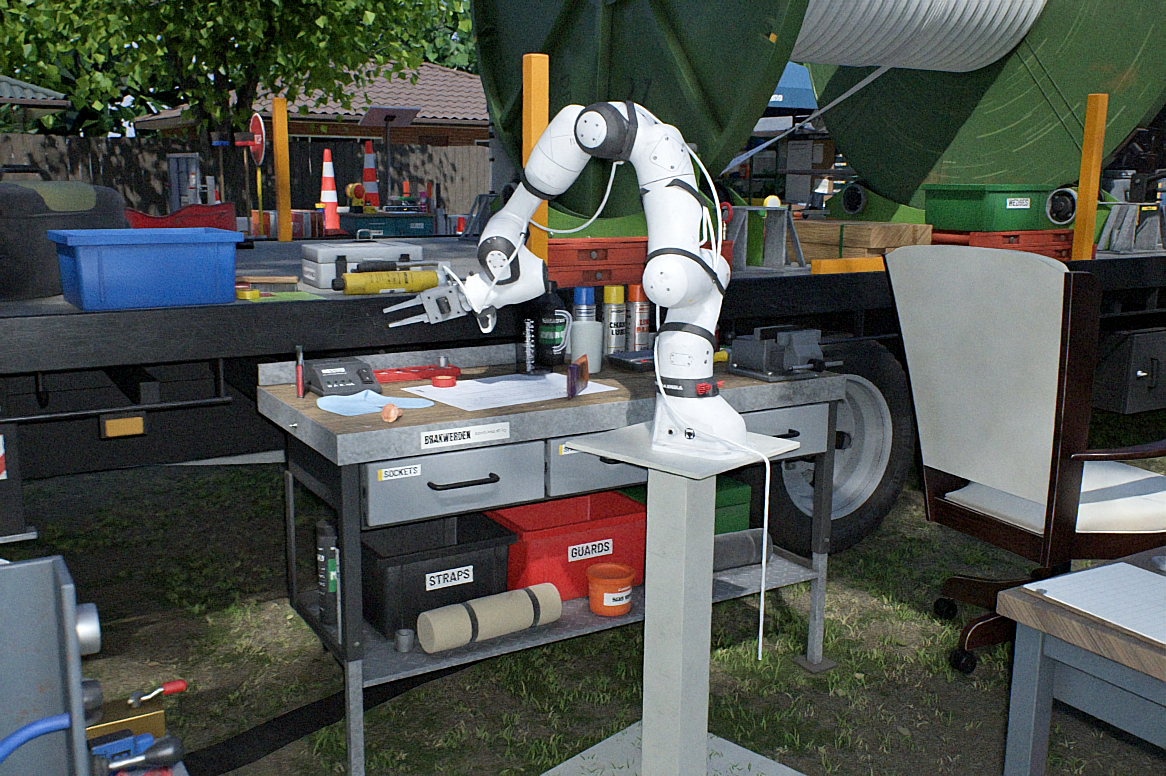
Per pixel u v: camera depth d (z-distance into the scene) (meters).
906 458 3.901
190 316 2.489
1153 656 1.337
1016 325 2.610
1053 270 2.464
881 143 5.873
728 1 3.718
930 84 5.564
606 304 2.965
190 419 3.295
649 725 2.335
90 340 2.389
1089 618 1.433
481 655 2.398
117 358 2.424
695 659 2.287
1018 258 2.543
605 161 4.451
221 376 2.560
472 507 2.301
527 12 4.879
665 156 2.104
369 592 2.509
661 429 2.179
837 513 3.797
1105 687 1.467
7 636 1.173
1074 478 2.672
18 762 1.201
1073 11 4.868
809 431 2.772
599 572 2.645
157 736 1.716
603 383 2.664
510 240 2.368
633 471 2.504
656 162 2.107
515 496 2.351
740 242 3.597
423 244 4.839
